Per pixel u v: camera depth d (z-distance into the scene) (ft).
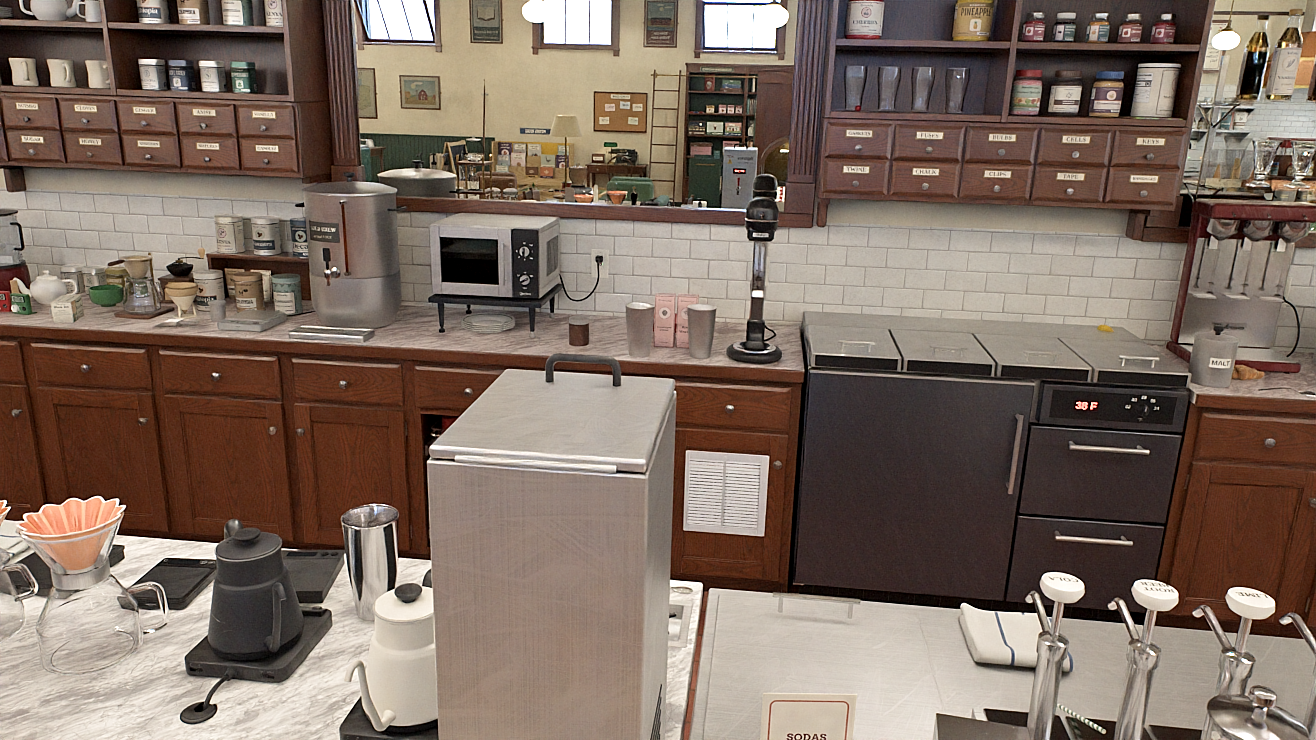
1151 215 10.855
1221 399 9.829
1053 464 10.254
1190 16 10.326
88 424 11.681
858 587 10.931
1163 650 5.250
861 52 11.327
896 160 10.734
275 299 12.090
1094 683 4.932
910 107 11.431
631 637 3.058
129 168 11.901
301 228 12.366
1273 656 5.227
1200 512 10.283
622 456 2.922
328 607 5.322
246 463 11.569
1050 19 10.987
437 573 3.079
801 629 5.263
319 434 11.340
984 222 11.730
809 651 5.057
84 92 11.658
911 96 11.395
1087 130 10.397
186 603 5.281
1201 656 5.205
